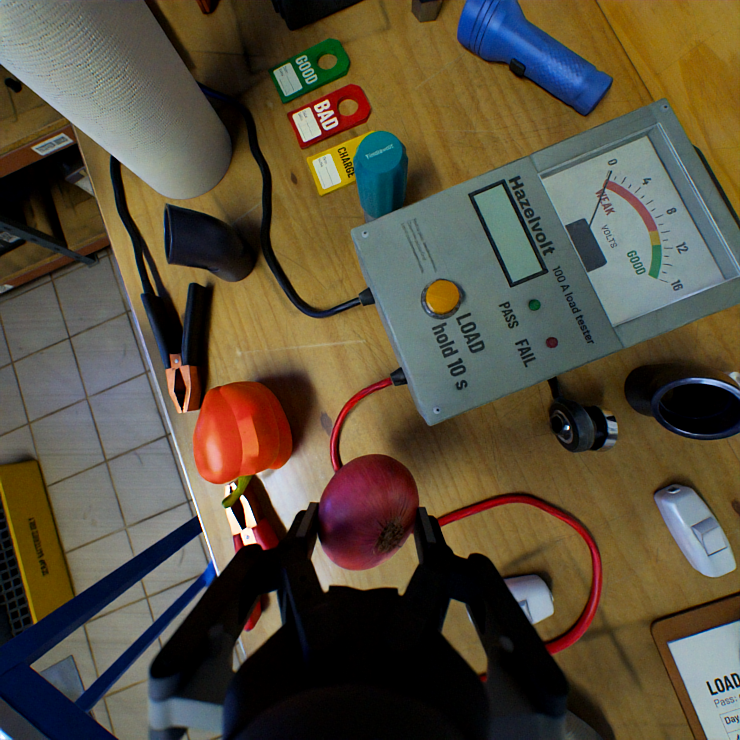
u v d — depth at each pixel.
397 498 0.168
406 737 0.057
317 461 0.280
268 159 0.311
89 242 1.199
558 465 0.266
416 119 0.304
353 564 0.164
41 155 0.855
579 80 0.268
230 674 0.093
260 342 0.294
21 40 0.169
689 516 0.237
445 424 0.276
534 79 0.287
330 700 0.062
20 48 0.172
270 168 0.310
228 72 0.323
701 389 0.238
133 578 0.462
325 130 0.305
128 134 0.233
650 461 0.261
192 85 0.253
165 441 1.218
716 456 0.258
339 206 0.301
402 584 0.266
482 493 0.268
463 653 0.258
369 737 0.056
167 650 0.091
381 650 0.093
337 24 0.319
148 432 1.226
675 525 0.243
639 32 0.278
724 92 0.241
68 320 1.294
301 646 0.095
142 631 1.158
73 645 1.171
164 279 0.307
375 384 0.248
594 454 0.265
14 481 1.145
